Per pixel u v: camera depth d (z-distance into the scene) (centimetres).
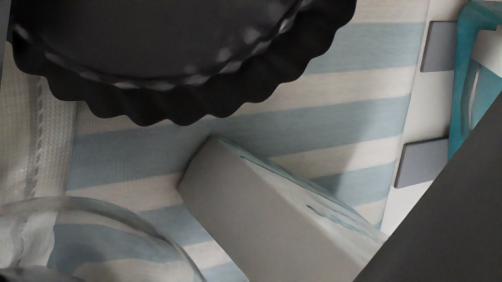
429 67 25.9
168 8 16.3
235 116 19.3
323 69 20.3
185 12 16.6
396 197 29.0
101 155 17.4
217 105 17.1
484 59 23.9
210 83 17.7
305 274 14.0
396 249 7.1
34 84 15.3
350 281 13.1
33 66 13.6
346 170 23.1
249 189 16.6
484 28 24.1
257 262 15.3
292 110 20.4
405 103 23.3
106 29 15.6
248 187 16.7
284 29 18.6
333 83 20.8
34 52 14.2
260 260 15.2
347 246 13.9
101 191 17.9
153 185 18.8
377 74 21.7
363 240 16.1
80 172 17.3
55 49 15.1
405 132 27.3
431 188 7.8
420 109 27.1
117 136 17.4
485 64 23.8
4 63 14.6
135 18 15.9
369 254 14.6
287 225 15.1
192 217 20.2
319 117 21.2
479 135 6.5
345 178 23.2
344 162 22.8
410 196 29.6
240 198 16.7
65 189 17.3
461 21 25.1
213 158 18.3
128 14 15.7
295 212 15.1
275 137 20.5
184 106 16.7
